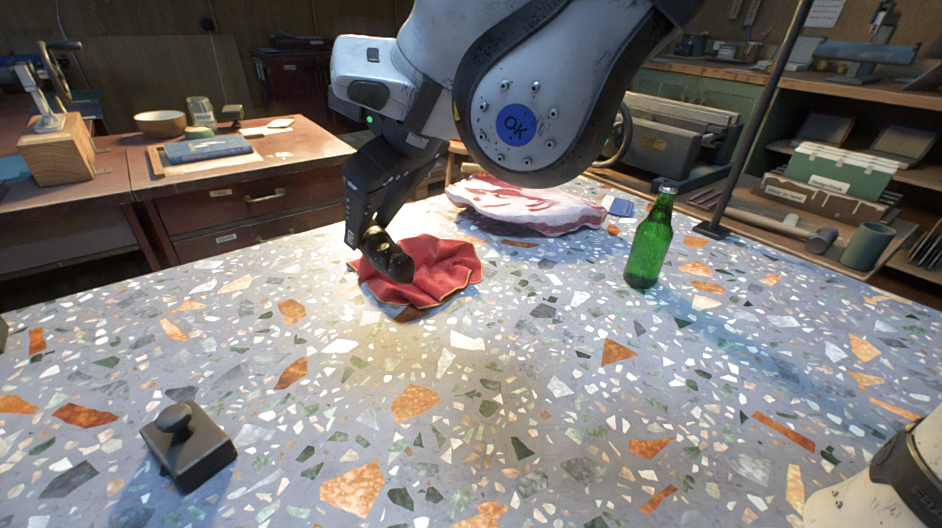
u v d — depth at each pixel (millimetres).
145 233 1053
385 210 512
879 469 340
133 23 2999
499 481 427
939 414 306
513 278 740
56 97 1163
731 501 416
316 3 3616
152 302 654
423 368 554
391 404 504
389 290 658
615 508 407
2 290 1185
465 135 251
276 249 800
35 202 893
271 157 1183
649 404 515
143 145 1240
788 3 2448
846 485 380
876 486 342
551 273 758
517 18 210
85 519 385
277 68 3288
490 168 257
